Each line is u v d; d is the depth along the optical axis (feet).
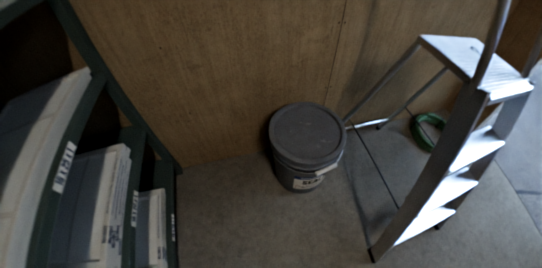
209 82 2.250
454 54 1.233
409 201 1.780
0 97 1.271
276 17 1.834
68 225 1.333
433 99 3.941
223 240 2.777
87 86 1.434
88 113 1.327
